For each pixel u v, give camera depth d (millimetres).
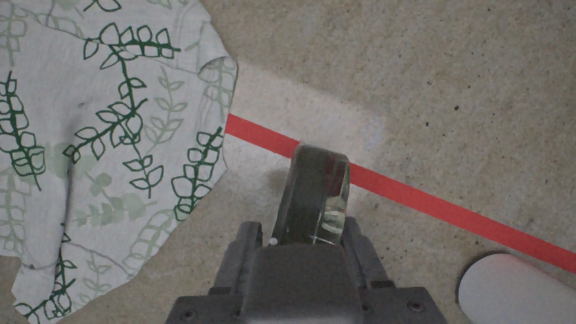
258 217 252
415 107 240
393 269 255
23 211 249
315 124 242
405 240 252
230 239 254
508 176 245
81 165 246
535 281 200
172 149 244
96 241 254
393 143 243
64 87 223
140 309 262
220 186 249
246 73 239
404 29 234
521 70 236
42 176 241
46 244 242
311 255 81
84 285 258
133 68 234
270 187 249
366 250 128
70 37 235
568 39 232
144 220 251
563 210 247
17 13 231
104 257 255
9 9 231
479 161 244
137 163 246
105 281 257
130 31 231
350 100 240
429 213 249
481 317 217
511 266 223
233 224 252
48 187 239
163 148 244
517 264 224
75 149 244
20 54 228
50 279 249
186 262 257
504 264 227
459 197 247
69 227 253
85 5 231
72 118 229
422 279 255
